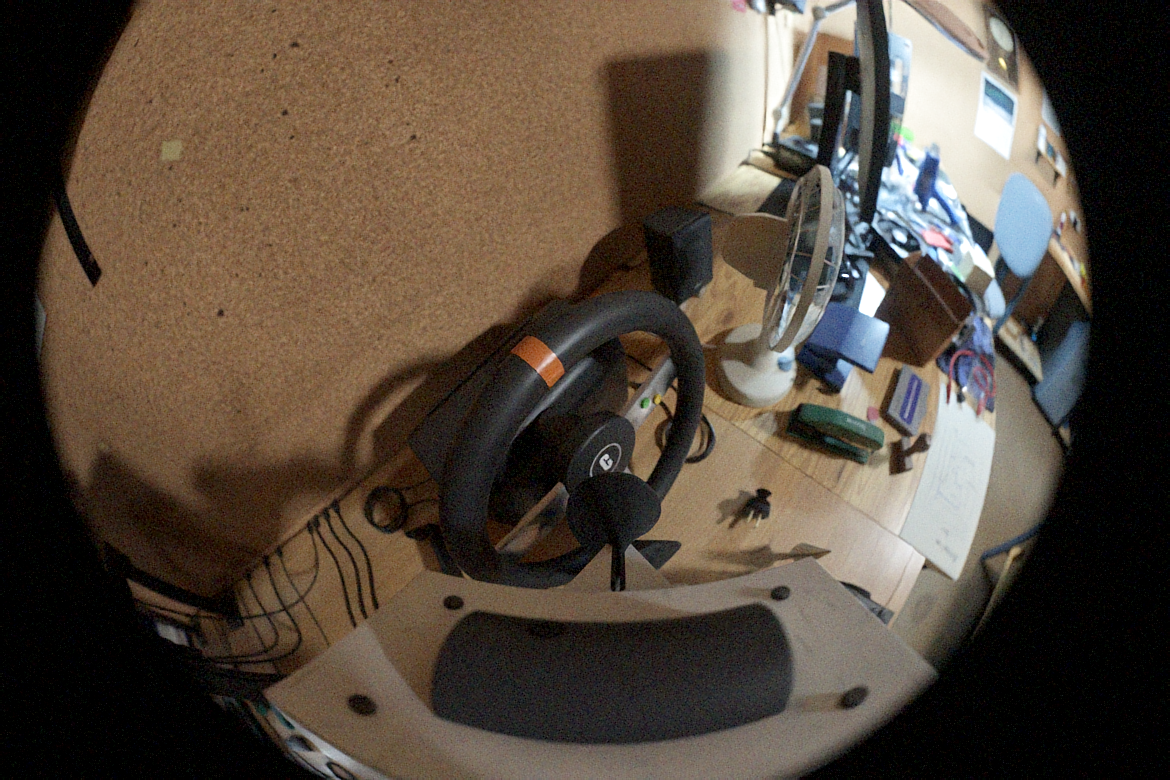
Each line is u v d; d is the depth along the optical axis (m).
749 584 0.064
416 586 0.073
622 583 0.099
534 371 0.163
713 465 0.352
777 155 0.773
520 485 0.298
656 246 0.465
